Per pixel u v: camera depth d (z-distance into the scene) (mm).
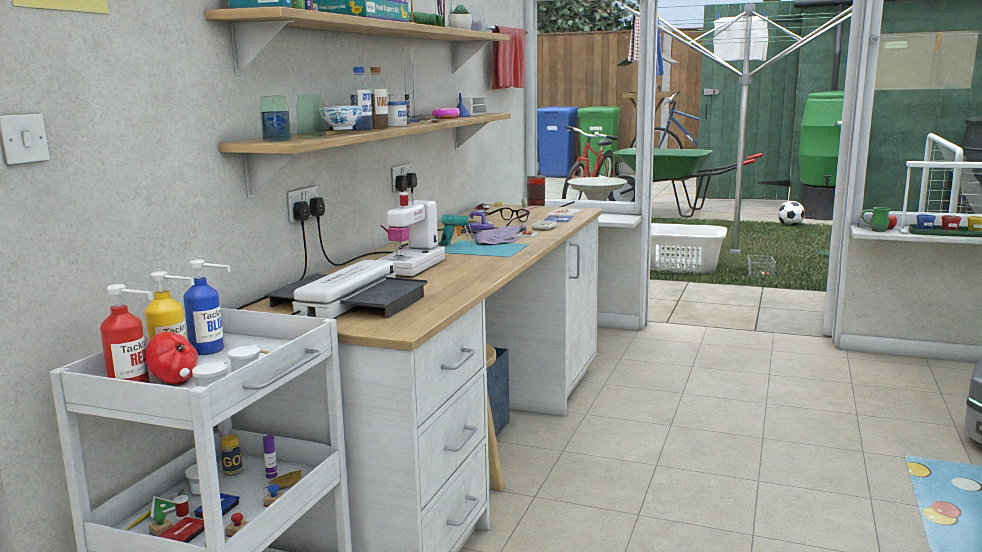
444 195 3237
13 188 1457
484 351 2206
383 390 1812
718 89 7959
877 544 2252
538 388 3118
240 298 2070
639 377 3491
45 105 1507
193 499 1747
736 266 5395
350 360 1824
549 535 2310
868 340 3753
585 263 3249
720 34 6092
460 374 2054
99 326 1656
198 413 1386
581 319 3249
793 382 3412
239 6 1890
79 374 1468
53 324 1553
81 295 1609
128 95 1686
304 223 2318
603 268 4130
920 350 3686
